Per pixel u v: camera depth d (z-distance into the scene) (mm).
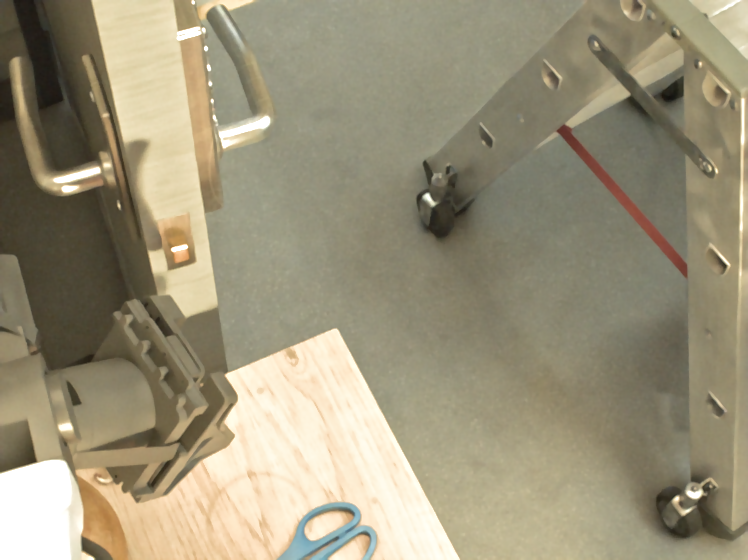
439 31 2347
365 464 1006
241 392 1030
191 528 978
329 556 972
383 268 2120
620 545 1920
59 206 2152
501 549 1911
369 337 2062
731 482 1792
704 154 1455
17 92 998
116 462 761
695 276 1606
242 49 1021
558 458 1980
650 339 2078
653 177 2219
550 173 2216
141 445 779
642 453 1988
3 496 618
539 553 1910
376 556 973
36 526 613
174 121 847
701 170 1474
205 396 781
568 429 2002
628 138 2255
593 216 2179
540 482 1961
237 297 2086
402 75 2299
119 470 804
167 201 920
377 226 2156
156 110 831
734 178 1434
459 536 1918
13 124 2224
